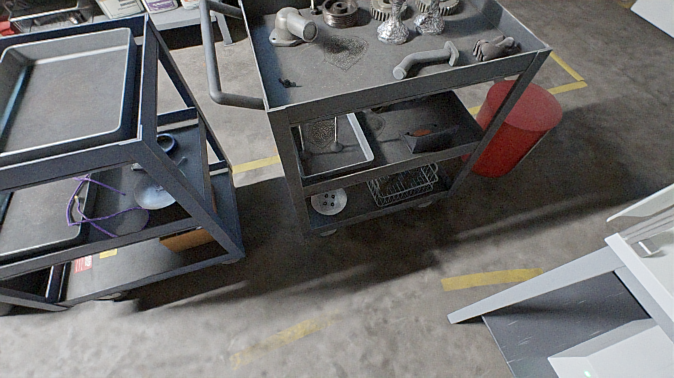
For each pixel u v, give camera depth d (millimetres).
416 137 913
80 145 565
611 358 754
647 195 1447
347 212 1224
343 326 1149
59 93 674
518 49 756
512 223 1373
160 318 1168
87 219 816
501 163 1384
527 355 899
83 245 769
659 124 1689
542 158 1568
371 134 1027
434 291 1216
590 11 2310
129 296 1212
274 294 1213
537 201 1433
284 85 684
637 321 918
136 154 564
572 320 949
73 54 744
